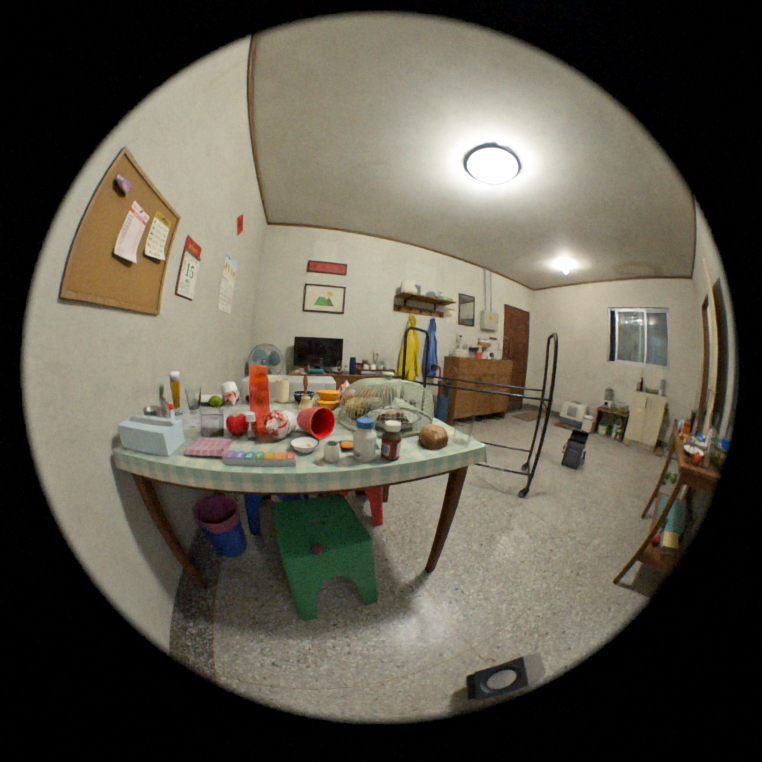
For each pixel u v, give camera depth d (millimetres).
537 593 447
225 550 635
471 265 3205
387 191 1677
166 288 593
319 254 2438
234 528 693
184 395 827
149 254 403
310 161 1212
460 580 671
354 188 1639
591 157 486
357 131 917
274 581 599
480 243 2496
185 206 531
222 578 500
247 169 1008
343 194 1734
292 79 354
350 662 243
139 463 305
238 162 821
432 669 194
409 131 899
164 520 367
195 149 364
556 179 933
